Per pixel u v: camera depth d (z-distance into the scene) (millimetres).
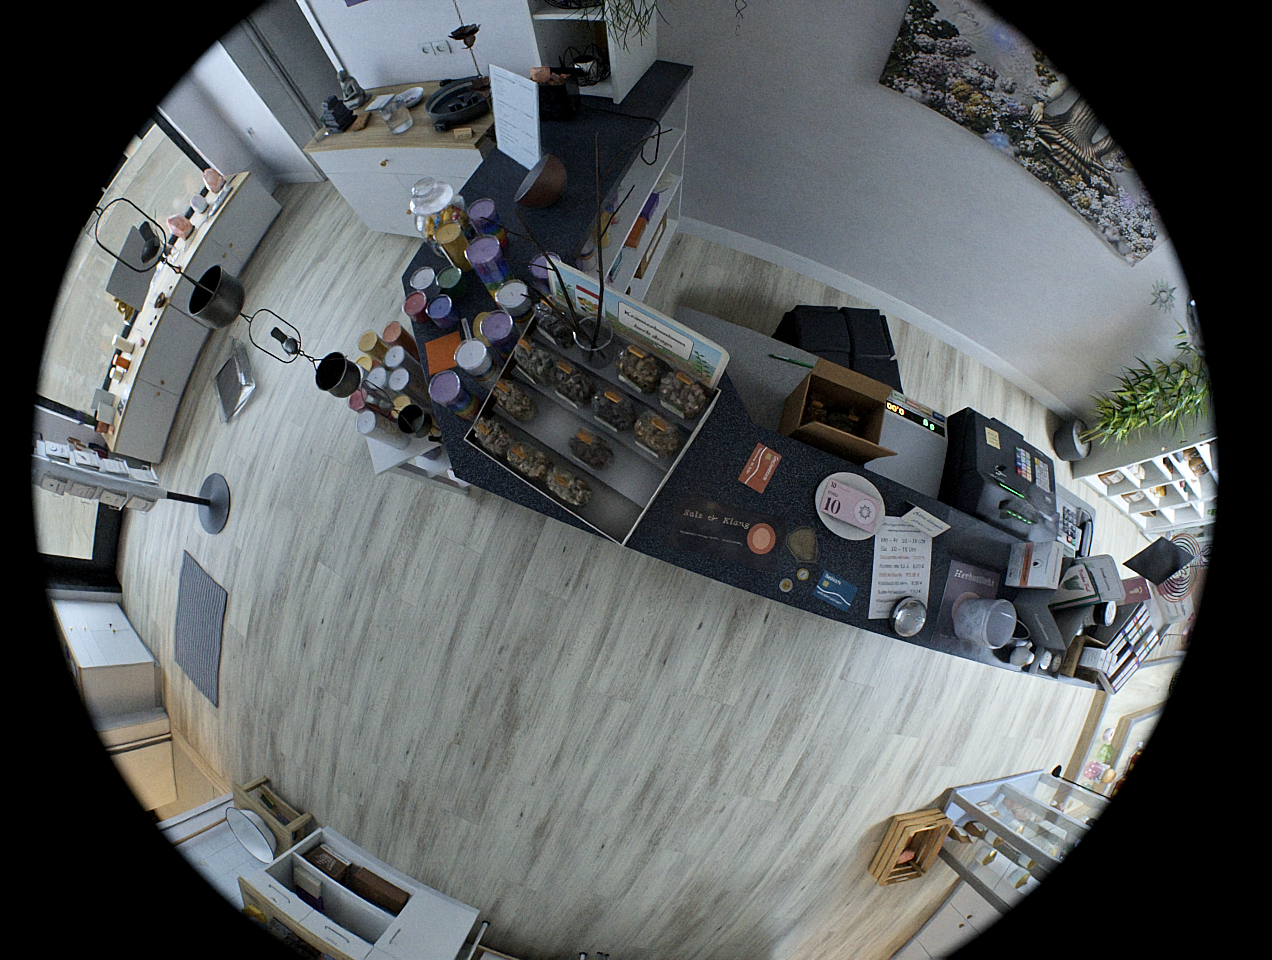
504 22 1040
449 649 1806
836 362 1528
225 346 2182
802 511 846
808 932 1385
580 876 1566
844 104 1030
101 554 1772
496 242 757
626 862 1578
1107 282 913
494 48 1185
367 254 2204
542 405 874
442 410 915
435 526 1905
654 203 1594
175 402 2045
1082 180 644
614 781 1671
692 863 1562
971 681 1642
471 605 1838
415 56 1233
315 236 2280
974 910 985
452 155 1366
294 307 2179
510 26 1060
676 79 1093
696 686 1739
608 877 1561
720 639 1770
